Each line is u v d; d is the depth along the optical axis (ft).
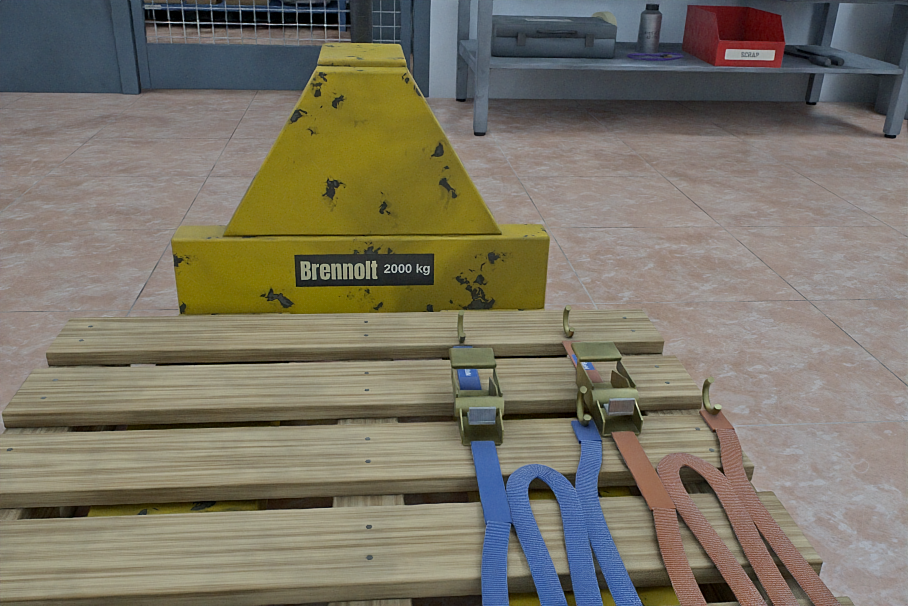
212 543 2.380
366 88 3.620
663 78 10.489
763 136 8.913
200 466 2.708
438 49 10.078
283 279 3.936
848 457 3.519
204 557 2.327
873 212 6.606
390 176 3.796
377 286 3.997
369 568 2.307
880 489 3.323
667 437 2.940
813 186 7.228
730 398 3.932
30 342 4.237
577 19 9.113
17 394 3.075
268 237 3.856
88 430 3.200
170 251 5.421
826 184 7.296
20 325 4.405
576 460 2.798
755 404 3.889
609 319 3.803
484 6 8.014
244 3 15.711
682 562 2.337
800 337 4.542
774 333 4.578
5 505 2.582
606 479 2.763
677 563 2.333
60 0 9.507
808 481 3.358
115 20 9.597
